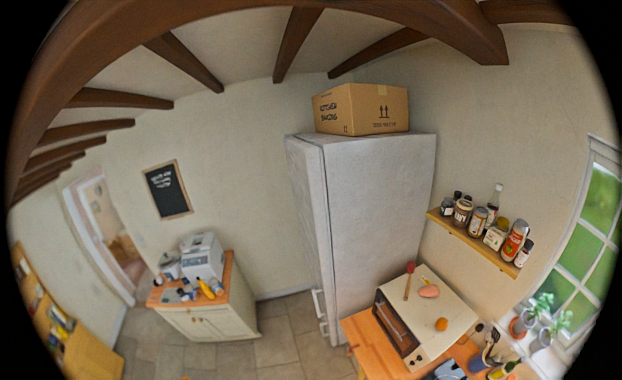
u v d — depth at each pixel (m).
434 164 0.803
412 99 0.817
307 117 1.338
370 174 0.657
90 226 1.129
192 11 0.134
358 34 0.557
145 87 0.523
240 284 1.485
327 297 0.873
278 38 0.549
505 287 0.395
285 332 1.499
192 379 0.800
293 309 1.779
